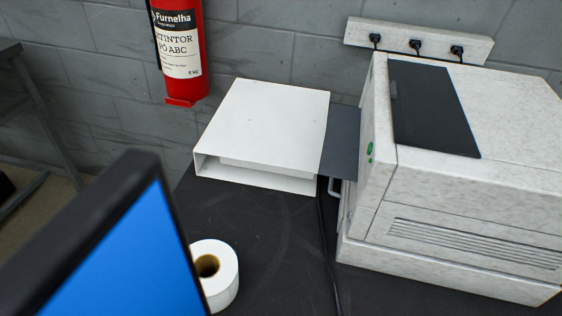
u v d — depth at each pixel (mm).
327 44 1054
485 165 429
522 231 449
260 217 662
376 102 533
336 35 1028
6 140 1828
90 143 1671
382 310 534
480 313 539
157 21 957
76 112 1540
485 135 482
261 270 574
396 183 443
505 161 440
